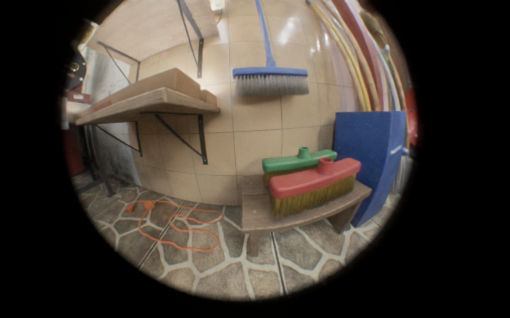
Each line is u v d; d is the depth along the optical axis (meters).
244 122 0.367
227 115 0.368
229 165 0.381
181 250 0.155
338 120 0.302
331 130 0.349
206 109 0.222
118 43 0.195
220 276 0.097
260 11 0.268
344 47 0.240
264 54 0.346
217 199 0.396
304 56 0.335
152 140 0.395
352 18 0.198
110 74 0.395
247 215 0.172
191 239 0.204
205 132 0.377
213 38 0.350
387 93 0.297
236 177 0.383
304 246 0.152
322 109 0.347
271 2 0.318
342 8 0.215
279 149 0.367
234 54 0.352
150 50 0.325
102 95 0.412
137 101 0.092
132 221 0.191
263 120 0.363
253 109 0.362
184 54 0.361
